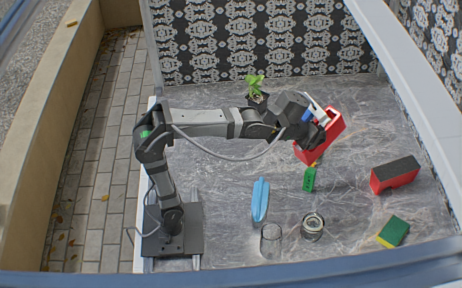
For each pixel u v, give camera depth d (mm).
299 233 1223
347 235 1206
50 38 3663
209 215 1285
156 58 1597
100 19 3495
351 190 1323
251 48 1631
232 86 1723
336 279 210
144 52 3333
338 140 1482
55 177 2359
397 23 350
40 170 2149
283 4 1491
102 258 2032
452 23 1091
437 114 263
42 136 2211
